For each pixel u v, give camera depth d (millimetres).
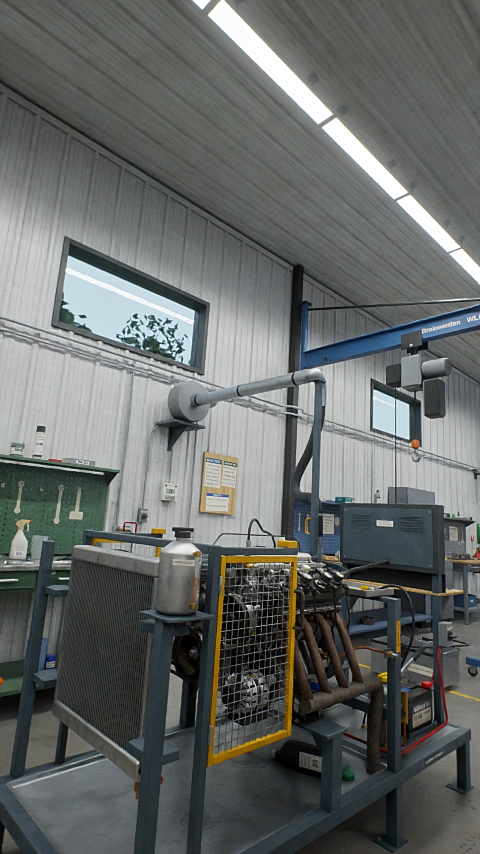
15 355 3645
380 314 7316
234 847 1492
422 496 7285
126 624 1531
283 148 4230
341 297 6846
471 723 3275
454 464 8976
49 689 3386
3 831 1710
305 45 3326
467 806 2260
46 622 3601
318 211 5030
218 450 4963
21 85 3789
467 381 9859
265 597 1703
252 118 3954
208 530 4762
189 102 3842
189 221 4985
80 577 1812
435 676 2596
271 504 5421
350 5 3054
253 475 5280
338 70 3470
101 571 1705
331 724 1806
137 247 4508
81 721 1607
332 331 6638
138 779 1349
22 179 3823
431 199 4768
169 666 1287
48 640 3594
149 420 4418
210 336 5046
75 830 1522
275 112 3882
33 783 1767
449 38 3215
